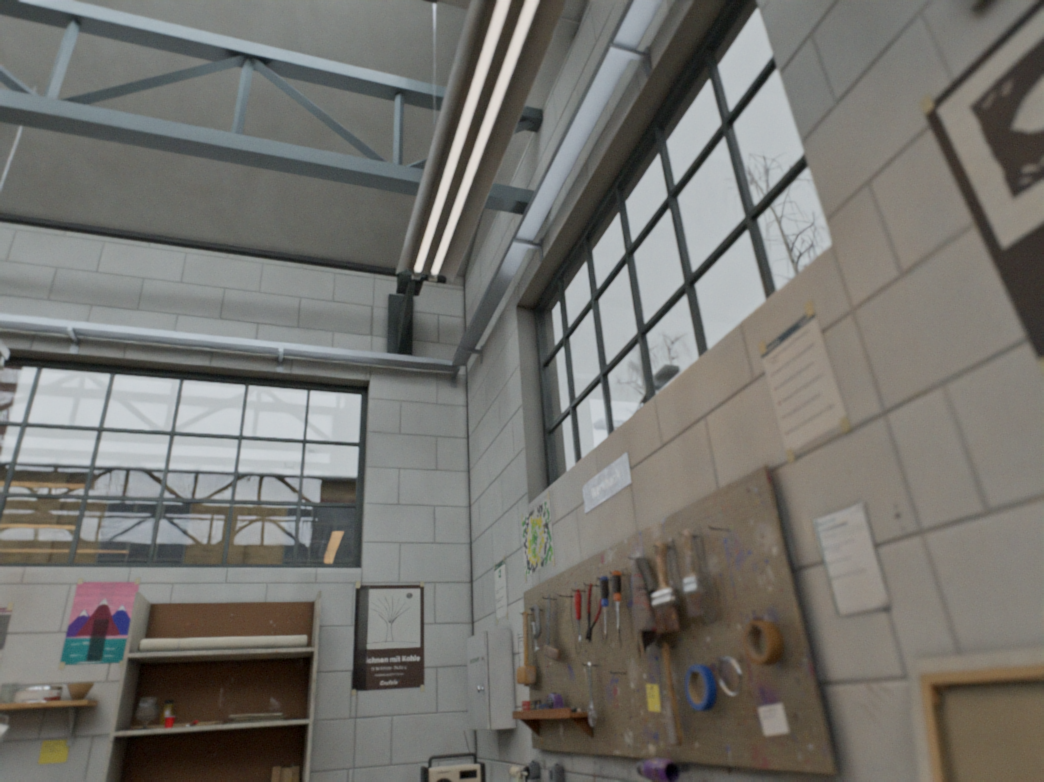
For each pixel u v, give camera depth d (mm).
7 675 3391
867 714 1370
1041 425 1097
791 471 1639
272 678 3738
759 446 1761
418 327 5023
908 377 1346
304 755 3554
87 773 3329
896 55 1444
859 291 1486
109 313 4327
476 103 2068
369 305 4970
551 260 3578
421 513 4429
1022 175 1160
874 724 1352
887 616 1346
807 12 1728
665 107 2651
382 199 4776
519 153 4171
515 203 3452
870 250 1466
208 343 4330
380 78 3487
